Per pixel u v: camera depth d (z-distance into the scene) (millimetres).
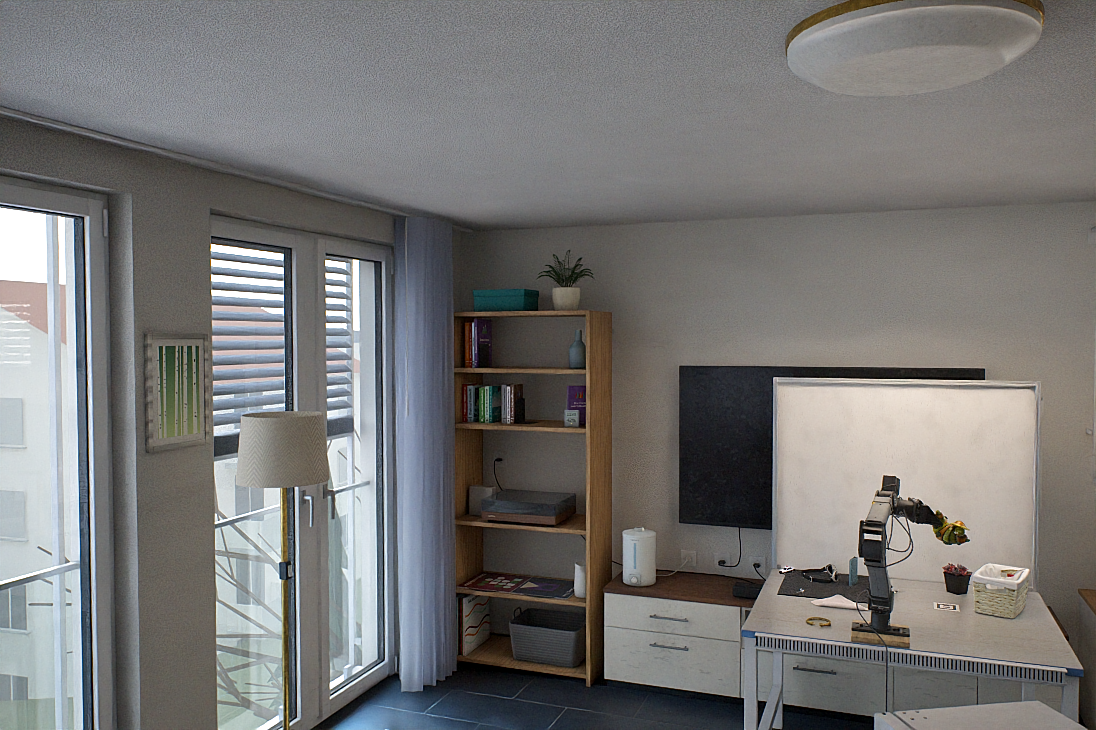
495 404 4803
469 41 1831
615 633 4405
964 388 3694
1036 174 3344
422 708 4227
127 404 2913
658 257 4717
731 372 4523
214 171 3237
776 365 4516
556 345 4939
